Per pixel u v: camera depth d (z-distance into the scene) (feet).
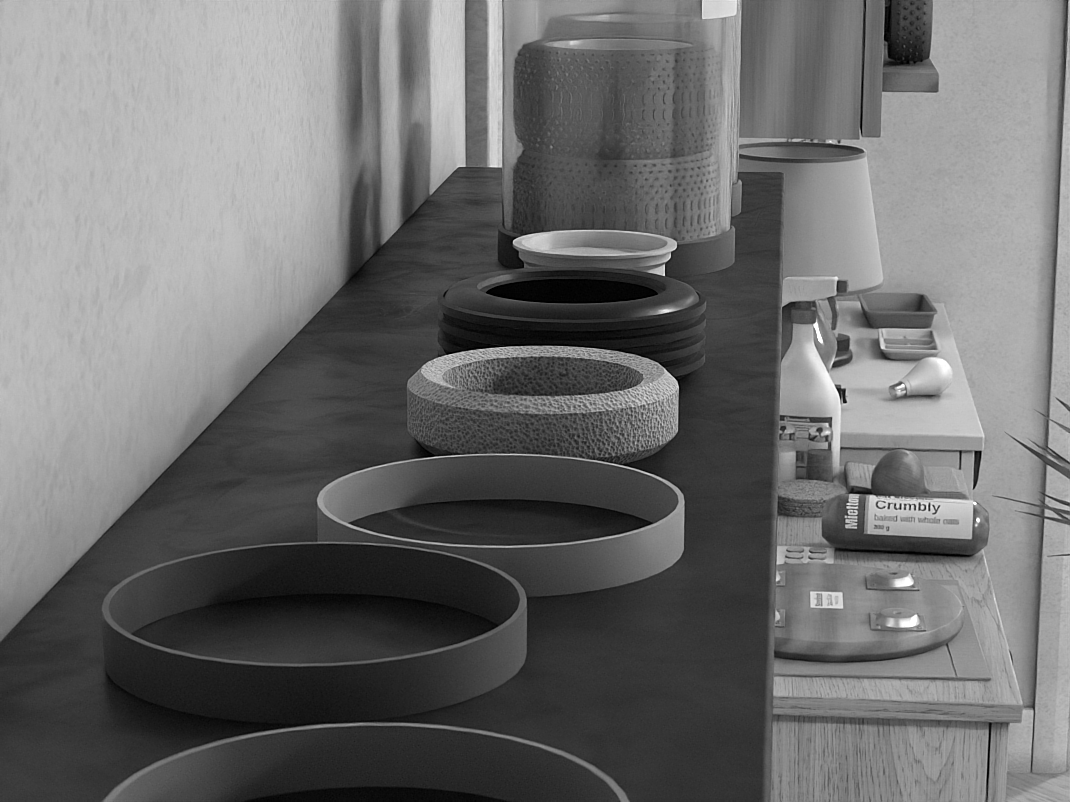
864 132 8.126
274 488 2.282
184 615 1.917
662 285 2.781
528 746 1.541
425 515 2.196
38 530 1.956
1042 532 15.084
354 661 1.814
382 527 2.158
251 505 2.225
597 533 2.143
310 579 1.968
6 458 1.870
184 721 1.692
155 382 2.313
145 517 2.185
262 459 2.385
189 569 1.923
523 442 2.330
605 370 2.520
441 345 2.734
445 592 1.941
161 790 1.507
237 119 2.631
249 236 2.705
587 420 2.331
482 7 4.461
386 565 1.960
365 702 1.691
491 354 2.534
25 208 1.902
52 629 1.882
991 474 15.038
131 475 2.235
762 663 1.814
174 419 2.389
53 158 1.971
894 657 8.852
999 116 14.588
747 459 2.393
